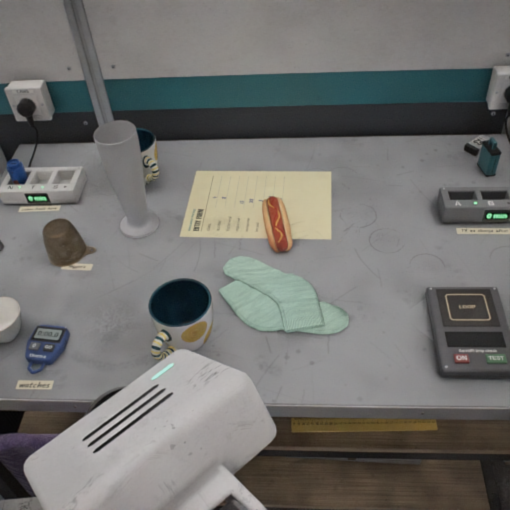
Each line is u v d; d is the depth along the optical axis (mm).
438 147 1311
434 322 945
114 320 1026
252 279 1048
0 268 1136
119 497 212
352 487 1494
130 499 214
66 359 974
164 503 221
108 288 1080
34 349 969
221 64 1260
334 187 1237
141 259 1127
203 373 254
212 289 1061
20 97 1294
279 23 1187
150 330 1005
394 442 1235
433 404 871
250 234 1154
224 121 1362
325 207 1194
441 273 1050
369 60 1232
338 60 1237
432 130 1344
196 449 227
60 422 1322
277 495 1493
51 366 967
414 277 1048
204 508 219
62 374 954
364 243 1116
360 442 1241
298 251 1113
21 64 1287
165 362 283
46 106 1309
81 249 1131
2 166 1450
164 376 269
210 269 1096
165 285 944
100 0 1175
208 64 1262
